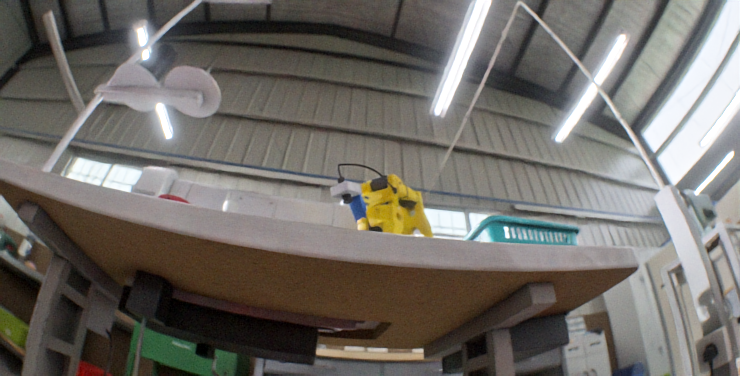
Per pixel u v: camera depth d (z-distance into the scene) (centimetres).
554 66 544.4
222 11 508.1
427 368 163.3
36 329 26.1
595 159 474.4
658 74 475.4
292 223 33.9
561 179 414.3
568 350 192.4
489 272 35.3
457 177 373.6
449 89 230.2
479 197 353.1
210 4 492.4
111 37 452.1
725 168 329.1
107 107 338.8
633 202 422.4
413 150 390.8
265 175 312.1
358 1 530.9
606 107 564.5
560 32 491.0
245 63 451.0
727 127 320.1
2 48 293.7
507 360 42.2
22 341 97.9
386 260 33.2
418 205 69.8
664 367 181.6
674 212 54.7
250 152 340.3
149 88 53.2
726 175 324.3
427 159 385.3
